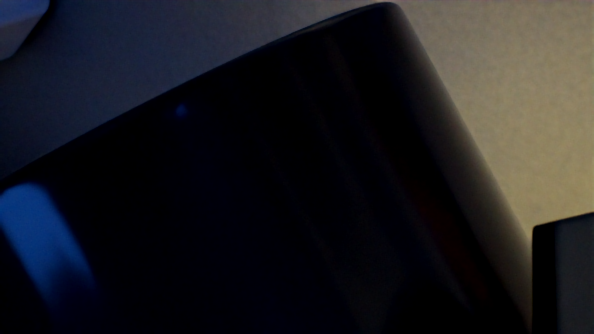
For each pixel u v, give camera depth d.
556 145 0.406
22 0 0.467
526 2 0.400
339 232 0.121
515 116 0.409
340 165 0.122
